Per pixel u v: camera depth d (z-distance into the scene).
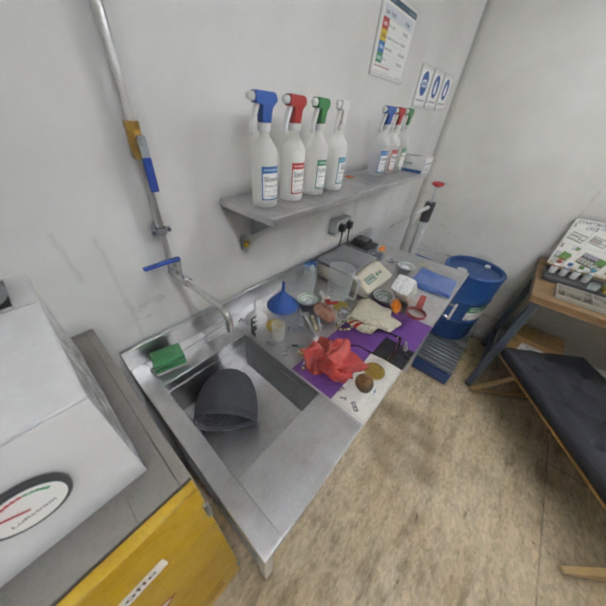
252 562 1.105
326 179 0.910
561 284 1.430
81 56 0.446
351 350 0.917
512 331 1.546
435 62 1.349
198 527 0.483
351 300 1.165
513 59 1.498
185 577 0.563
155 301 0.771
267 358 0.915
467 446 1.544
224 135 0.696
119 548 0.346
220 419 0.870
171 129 0.597
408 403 1.756
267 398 0.945
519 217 1.780
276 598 1.027
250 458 0.780
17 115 0.424
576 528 1.255
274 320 1.012
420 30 1.127
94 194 0.546
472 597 1.055
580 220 1.576
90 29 0.440
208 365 0.879
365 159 1.276
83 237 0.567
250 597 1.025
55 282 0.566
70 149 0.488
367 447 1.511
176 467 0.423
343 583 1.069
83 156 0.506
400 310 1.124
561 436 1.188
